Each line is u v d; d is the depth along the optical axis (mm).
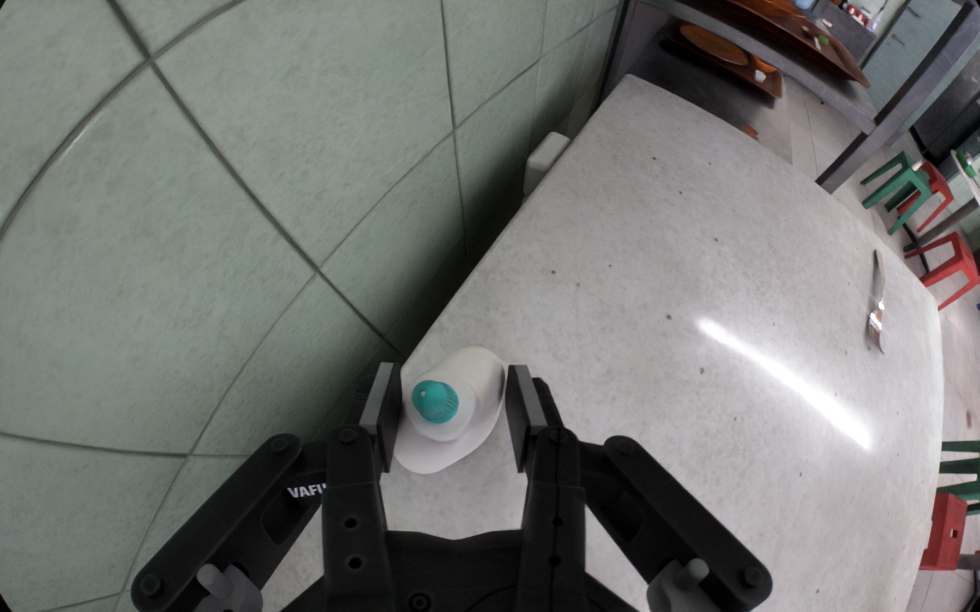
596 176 292
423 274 340
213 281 126
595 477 83
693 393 215
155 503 126
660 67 683
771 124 624
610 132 318
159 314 104
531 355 227
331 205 176
